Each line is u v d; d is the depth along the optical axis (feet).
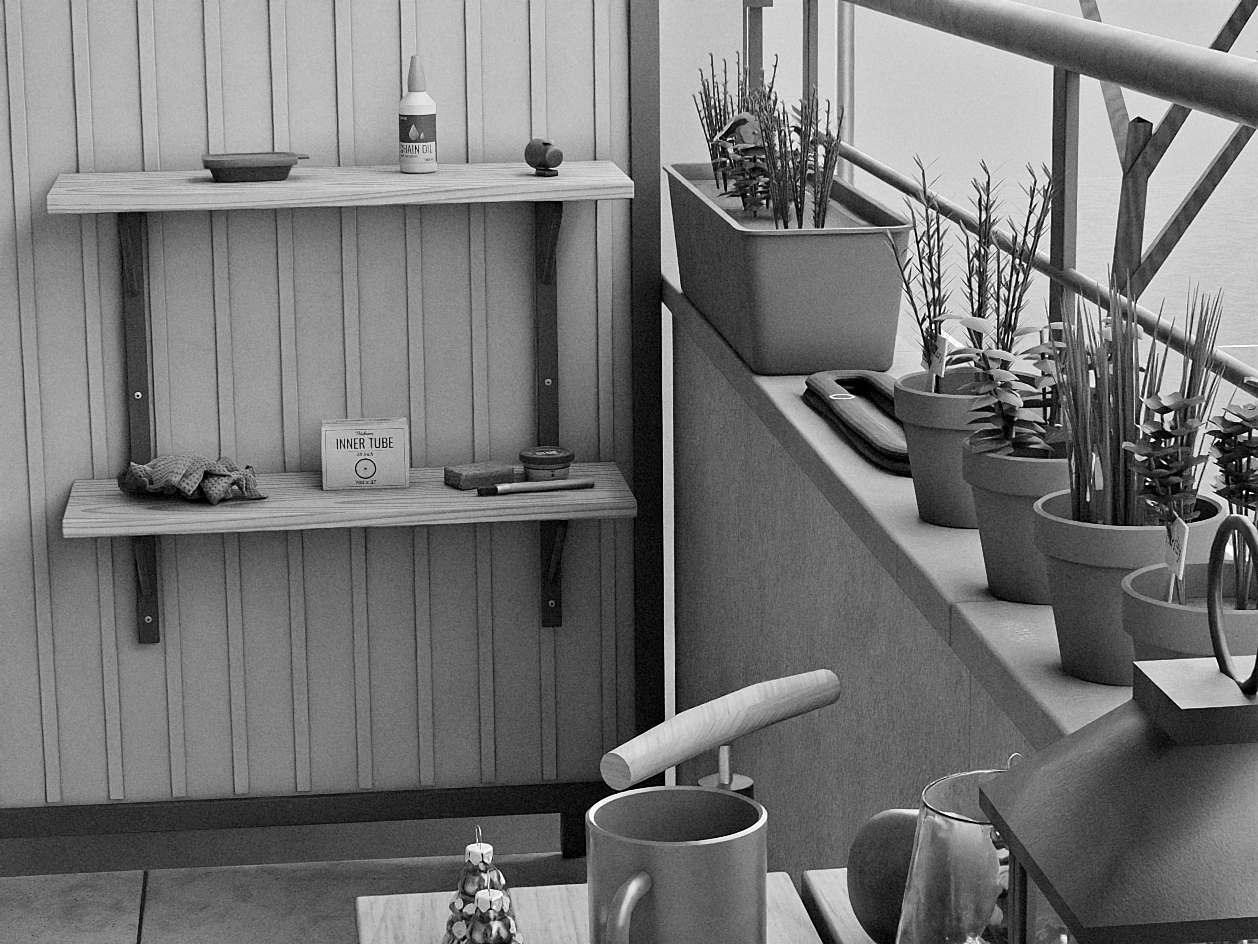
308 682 11.887
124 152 11.367
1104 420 6.057
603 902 4.174
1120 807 2.972
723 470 10.595
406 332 11.638
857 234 9.445
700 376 11.092
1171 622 5.405
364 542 11.782
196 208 10.687
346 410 11.668
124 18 11.262
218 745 11.899
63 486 11.609
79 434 11.573
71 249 11.421
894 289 9.520
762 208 10.500
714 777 7.028
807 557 8.944
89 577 11.696
